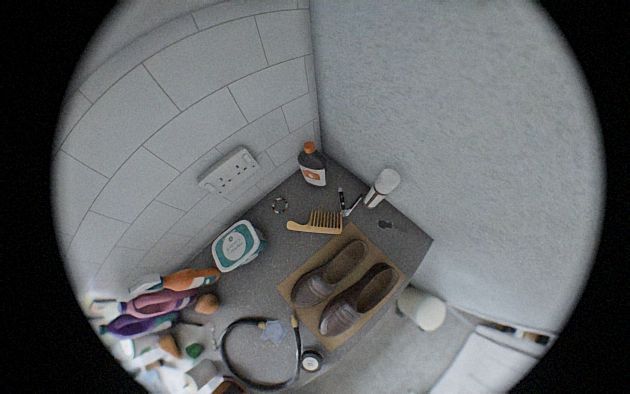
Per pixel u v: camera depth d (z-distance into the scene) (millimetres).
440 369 511
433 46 117
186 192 251
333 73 274
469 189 207
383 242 405
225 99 208
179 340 209
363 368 640
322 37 217
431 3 78
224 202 368
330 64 260
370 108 275
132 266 177
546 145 70
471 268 310
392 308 901
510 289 194
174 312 244
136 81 81
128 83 73
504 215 163
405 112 222
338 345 257
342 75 262
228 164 282
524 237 136
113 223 120
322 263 380
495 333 444
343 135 418
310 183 503
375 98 248
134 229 167
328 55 244
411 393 413
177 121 164
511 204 144
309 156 362
